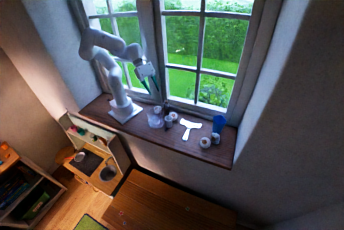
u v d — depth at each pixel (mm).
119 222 889
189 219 896
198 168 811
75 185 1545
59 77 815
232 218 881
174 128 834
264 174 600
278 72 337
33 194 1353
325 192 505
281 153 481
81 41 593
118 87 789
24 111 1237
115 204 978
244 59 583
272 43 448
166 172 1063
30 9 559
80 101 987
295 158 466
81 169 1162
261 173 604
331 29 221
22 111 1219
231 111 789
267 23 449
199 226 861
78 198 1435
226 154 691
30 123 1314
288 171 523
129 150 1084
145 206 969
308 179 502
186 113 927
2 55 971
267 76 438
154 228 863
